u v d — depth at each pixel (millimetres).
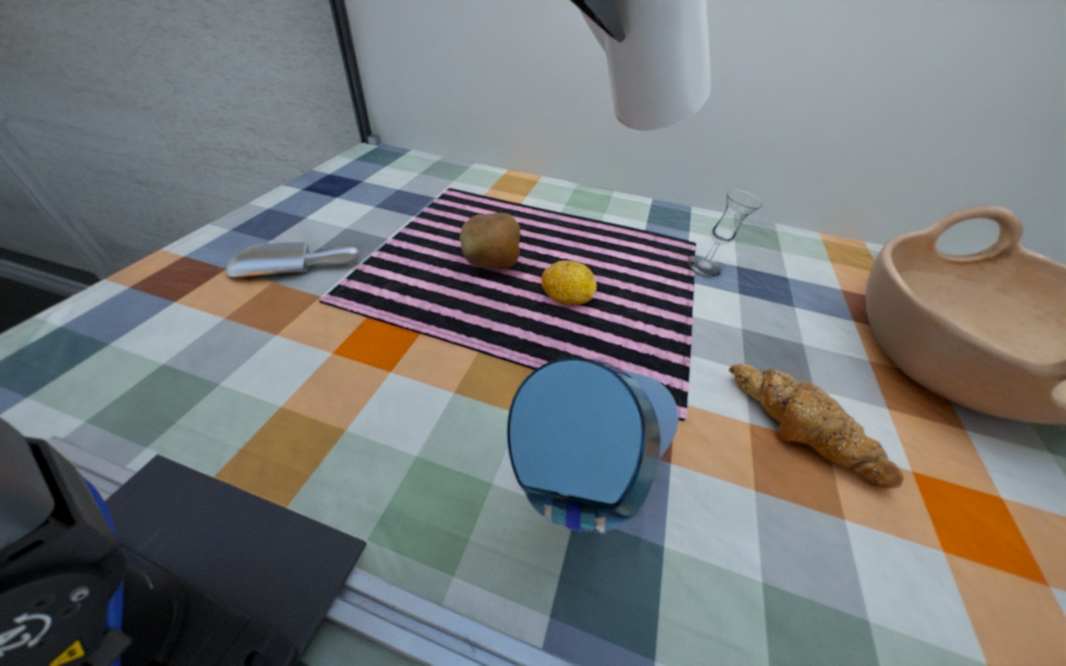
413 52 739
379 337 466
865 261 656
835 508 353
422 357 448
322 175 756
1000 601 308
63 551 152
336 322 479
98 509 181
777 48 576
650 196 771
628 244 640
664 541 324
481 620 279
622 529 329
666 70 290
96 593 162
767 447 393
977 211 493
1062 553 338
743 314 538
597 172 774
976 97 544
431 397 411
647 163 734
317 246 589
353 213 663
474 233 519
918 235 518
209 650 224
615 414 159
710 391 439
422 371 434
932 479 380
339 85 887
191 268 535
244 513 286
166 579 241
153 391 395
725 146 677
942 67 536
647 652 272
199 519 281
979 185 603
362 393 409
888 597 306
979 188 605
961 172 600
